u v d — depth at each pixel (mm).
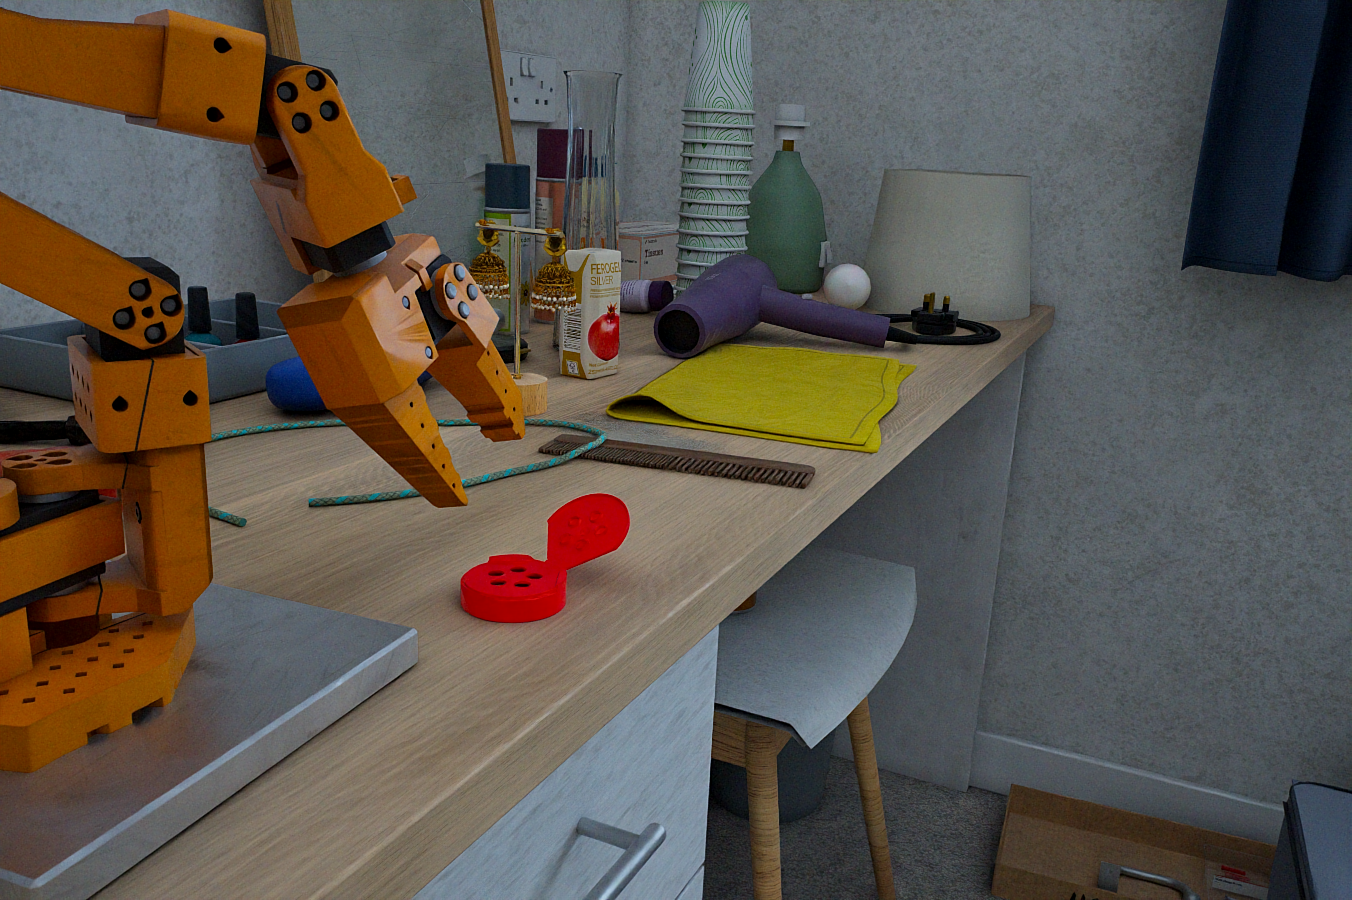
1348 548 1468
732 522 618
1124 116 1465
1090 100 1478
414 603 495
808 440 788
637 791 572
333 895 313
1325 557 1482
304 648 414
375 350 389
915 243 1374
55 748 336
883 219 1416
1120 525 1585
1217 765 1603
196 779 332
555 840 498
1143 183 1473
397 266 408
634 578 534
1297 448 1467
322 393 402
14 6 876
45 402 795
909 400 932
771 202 1509
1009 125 1527
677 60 1708
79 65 325
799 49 1625
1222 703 1581
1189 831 1598
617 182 1773
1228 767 1597
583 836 523
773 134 1671
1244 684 1562
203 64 340
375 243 399
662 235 1554
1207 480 1522
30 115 901
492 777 381
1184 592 1568
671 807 619
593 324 935
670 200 1766
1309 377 1442
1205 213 1387
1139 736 1642
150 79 336
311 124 363
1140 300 1507
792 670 1103
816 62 1619
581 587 521
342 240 378
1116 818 1632
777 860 1090
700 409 848
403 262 412
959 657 1696
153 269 358
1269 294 1440
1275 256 1269
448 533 581
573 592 515
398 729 392
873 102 1598
